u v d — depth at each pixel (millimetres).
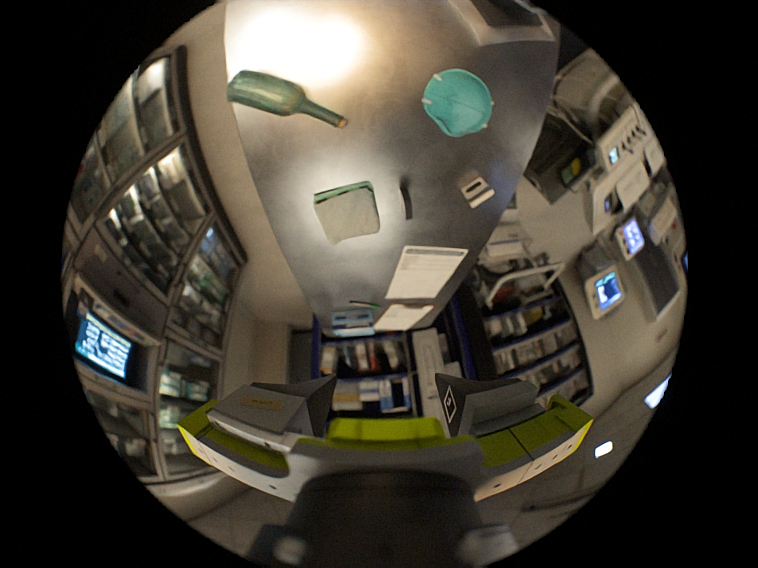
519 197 1366
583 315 2062
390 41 144
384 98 232
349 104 238
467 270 667
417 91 221
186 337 750
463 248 564
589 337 1820
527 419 53
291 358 3113
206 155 832
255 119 224
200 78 375
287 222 430
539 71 124
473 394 73
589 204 518
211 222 1047
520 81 163
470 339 1770
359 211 415
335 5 74
